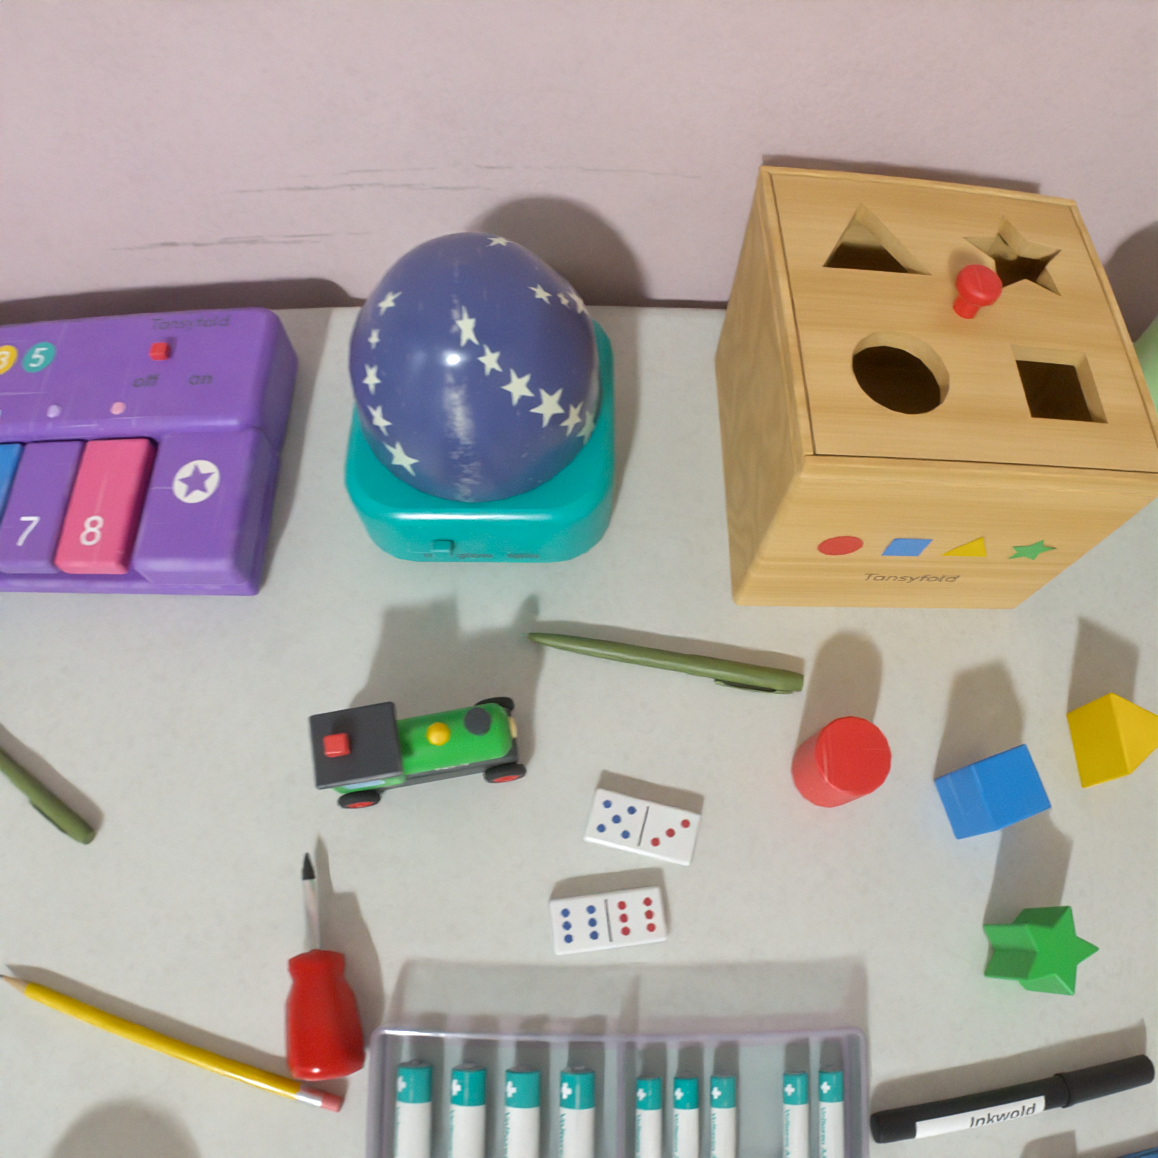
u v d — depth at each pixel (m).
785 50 0.328
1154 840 0.352
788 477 0.293
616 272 0.468
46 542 0.365
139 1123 0.306
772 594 0.381
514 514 0.357
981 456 0.275
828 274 0.305
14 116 0.344
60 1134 0.301
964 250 0.312
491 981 0.333
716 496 0.419
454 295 0.295
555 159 0.392
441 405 0.307
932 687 0.382
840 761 0.329
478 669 0.385
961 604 0.390
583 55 0.335
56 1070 0.312
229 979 0.331
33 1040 0.317
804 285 0.303
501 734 0.333
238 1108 0.310
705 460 0.427
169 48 0.321
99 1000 0.325
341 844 0.354
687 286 0.477
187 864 0.349
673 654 0.379
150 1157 0.300
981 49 0.316
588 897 0.339
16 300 0.472
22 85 0.328
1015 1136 0.304
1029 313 0.300
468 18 0.318
